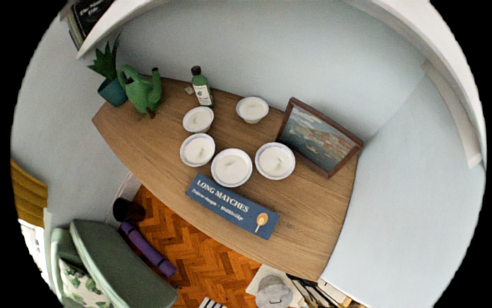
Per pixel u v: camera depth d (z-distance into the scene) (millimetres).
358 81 235
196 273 811
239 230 300
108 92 403
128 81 378
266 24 230
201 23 274
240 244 286
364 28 133
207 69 435
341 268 199
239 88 455
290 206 321
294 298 682
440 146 75
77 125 416
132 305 265
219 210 294
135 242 790
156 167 369
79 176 498
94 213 647
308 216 308
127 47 447
